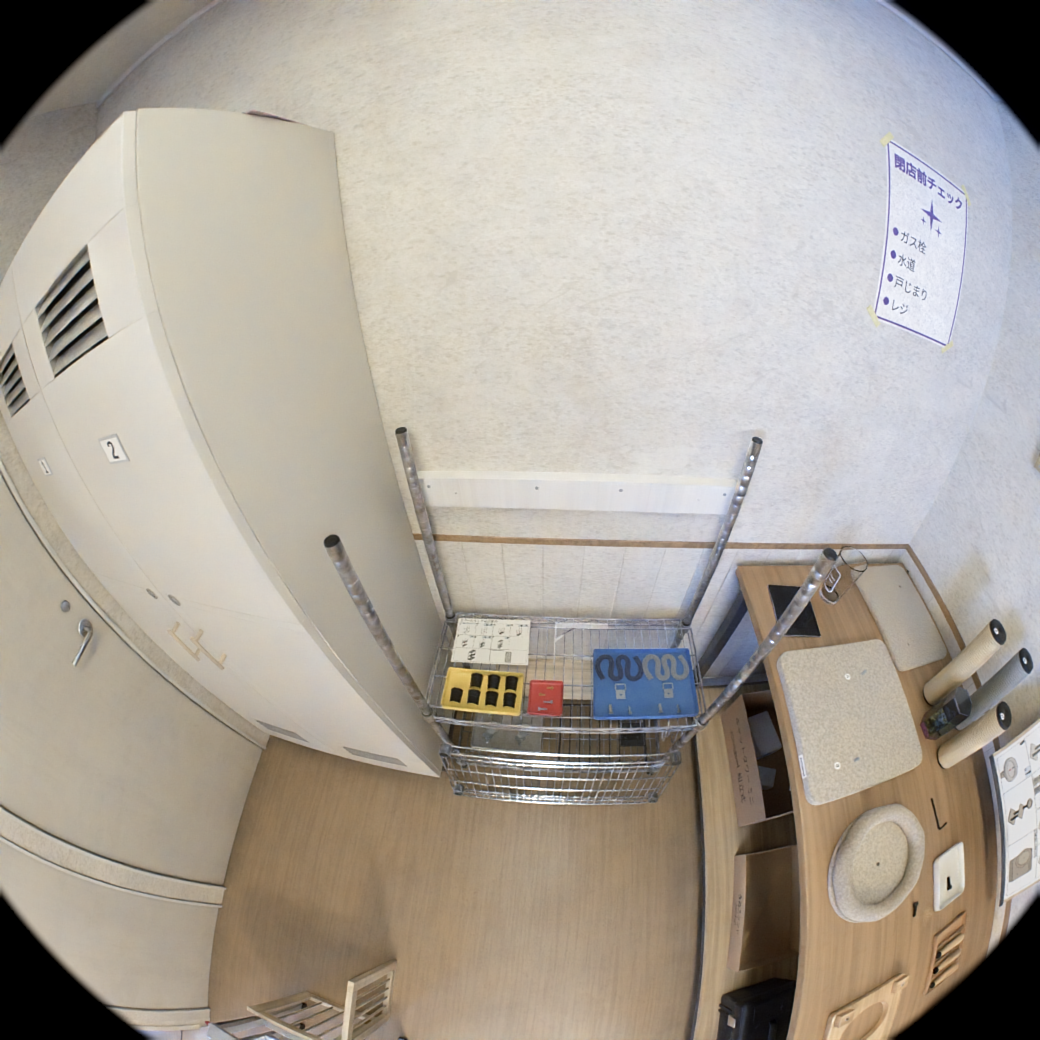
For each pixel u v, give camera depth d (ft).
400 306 2.062
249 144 0.807
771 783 3.094
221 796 3.110
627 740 4.074
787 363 2.011
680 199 1.500
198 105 0.867
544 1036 1.418
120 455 1.080
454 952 2.375
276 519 1.536
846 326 1.742
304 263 1.459
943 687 1.608
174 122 0.415
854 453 2.326
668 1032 1.226
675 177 1.418
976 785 1.001
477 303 2.035
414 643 3.327
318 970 1.880
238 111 1.024
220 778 3.199
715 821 3.036
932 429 2.004
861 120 0.752
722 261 1.691
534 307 2.028
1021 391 1.119
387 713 2.671
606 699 3.011
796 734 1.901
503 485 2.772
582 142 1.358
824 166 1.107
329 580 1.991
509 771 4.172
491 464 2.780
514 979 2.106
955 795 1.069
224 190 0.818
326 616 1.946
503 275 1.914
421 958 2.274
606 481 2.669
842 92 0.661
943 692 1.605
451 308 2.062
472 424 2.578
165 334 0.818
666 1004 1.597
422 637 3.545
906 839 1.034
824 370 1.978
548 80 1.108
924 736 1.569
